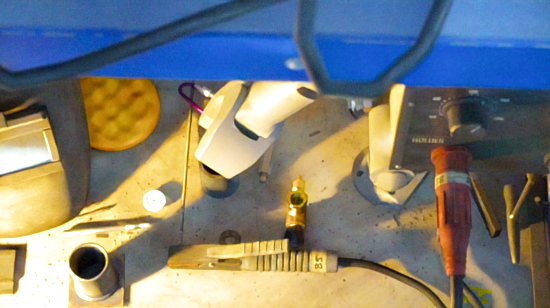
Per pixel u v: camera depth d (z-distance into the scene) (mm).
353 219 1780
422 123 1199
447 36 794
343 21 799
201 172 1739
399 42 791
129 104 1847
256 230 1773
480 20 799
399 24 798
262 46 800
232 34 794
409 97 1151
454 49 795
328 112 1862
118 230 1765
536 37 793
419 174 1782
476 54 800
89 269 1740
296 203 1731
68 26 799
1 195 1676
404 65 745
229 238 1767
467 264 1747
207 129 1686
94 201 1795
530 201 1779
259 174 1802
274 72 832
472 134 1157
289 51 805
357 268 1745
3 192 1673
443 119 1190
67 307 1720
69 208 1734
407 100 1156
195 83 1887
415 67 753
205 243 1764
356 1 806
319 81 715
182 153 1831
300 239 1722
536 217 1767
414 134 1223
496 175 1811
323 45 796
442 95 1144
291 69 827
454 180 1227
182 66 828
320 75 714
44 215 1718
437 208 1232
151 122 1834
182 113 1862
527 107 1161
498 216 1781
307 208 1788
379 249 1758
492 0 806
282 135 1844
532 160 1270
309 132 1846
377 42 791
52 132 1640
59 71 741
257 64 822
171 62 824
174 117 1859
